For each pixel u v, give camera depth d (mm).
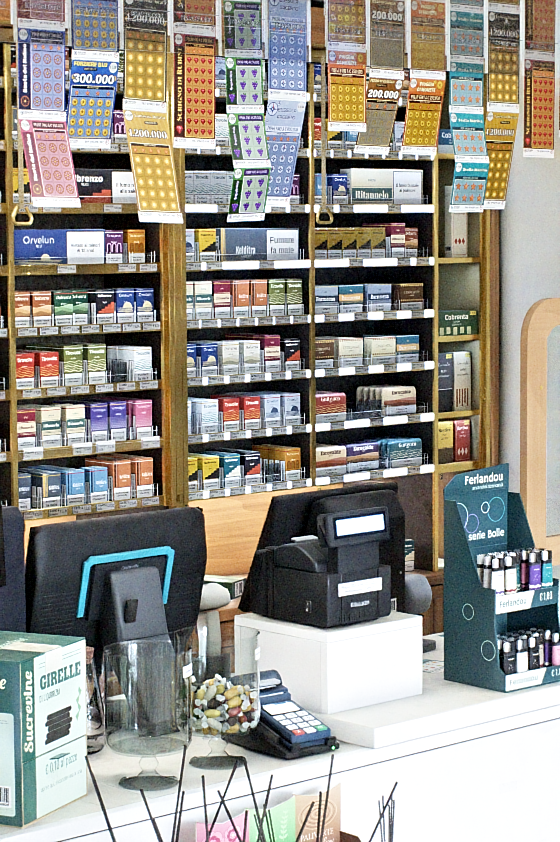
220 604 3807
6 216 4955
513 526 3823
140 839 3080
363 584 3554
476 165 4275
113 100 3681
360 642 3533
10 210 4953
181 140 3773
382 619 3602
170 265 5259
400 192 5867
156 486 5349
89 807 3070
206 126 3810
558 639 3732
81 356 5153
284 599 3578
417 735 3466
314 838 3248
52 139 3571
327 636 3481
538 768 3678
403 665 3607
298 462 5665
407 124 4179
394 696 3597
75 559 3509
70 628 3536
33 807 2987
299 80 3956
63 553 3493
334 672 3496
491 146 4345
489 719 3585
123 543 3578
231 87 3845
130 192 5227
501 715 3605
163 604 3596
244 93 3867
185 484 5335
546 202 5960
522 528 3807
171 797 3121
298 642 3532
